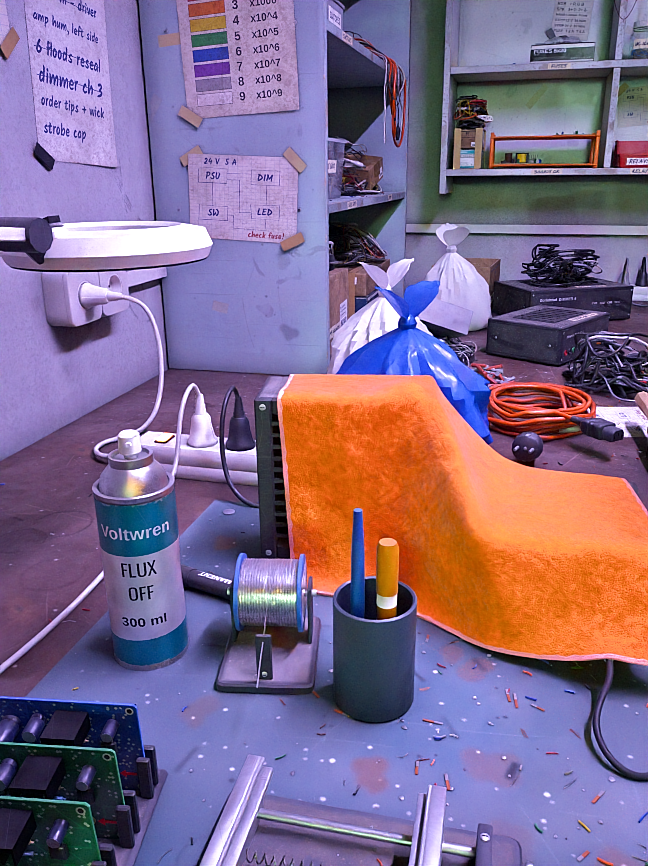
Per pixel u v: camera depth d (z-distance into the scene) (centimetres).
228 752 49.2
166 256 59.0
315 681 56.0
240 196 132.4
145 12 126.2
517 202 228.9
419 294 96.8
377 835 40.0
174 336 145.4
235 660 57.3
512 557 56.5
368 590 54.4
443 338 146.0
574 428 107.0
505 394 119.7
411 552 65.0
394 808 44.7
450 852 39.2
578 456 100.1
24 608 66.3
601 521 58.7
